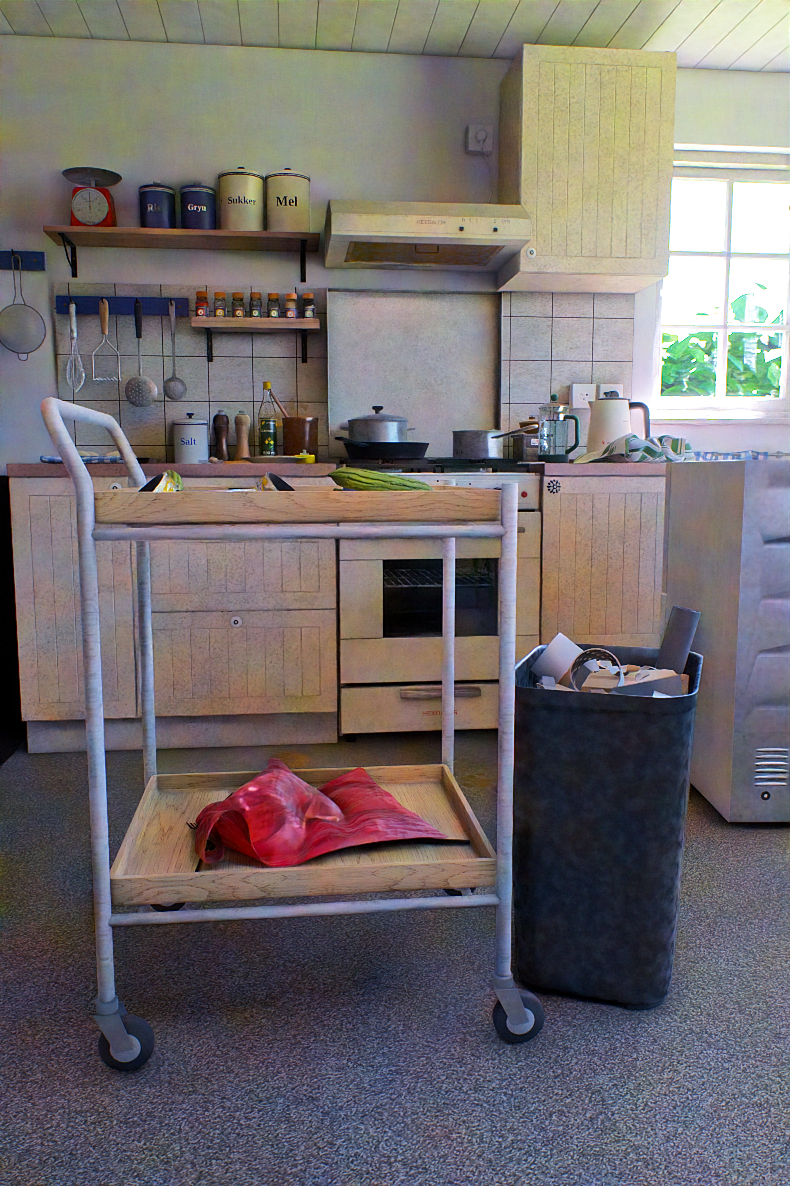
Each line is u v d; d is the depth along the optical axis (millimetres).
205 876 1306
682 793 1402
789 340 3605
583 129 2995
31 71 3082
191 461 3151
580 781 1412
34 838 2137
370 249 3003
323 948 1645
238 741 2839
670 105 3015
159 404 3254
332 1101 1247
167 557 2693
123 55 3107
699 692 2378
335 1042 1375
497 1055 1344
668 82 3005
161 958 1612
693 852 2055
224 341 3252
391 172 3251
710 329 3569
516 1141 1172
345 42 3117
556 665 1604
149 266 3201
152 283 3209
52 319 3187
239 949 1642
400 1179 1110
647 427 3200
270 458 2822
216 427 3191
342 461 3132
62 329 3187
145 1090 1269
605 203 3031
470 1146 1164
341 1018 1435
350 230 2798
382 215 2803
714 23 2987
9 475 2605
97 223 3009
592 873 1431
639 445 2811
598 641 2873
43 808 2327
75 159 3131
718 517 2238
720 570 2225
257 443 3309
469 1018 1435
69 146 3124
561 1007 1464
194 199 3042
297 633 2764
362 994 1501
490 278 3336
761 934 1693
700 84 3333
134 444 3262
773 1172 1120
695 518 2406
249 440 3305
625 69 2985
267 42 3116
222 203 3073
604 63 2975
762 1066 1319
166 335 3228
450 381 3296
